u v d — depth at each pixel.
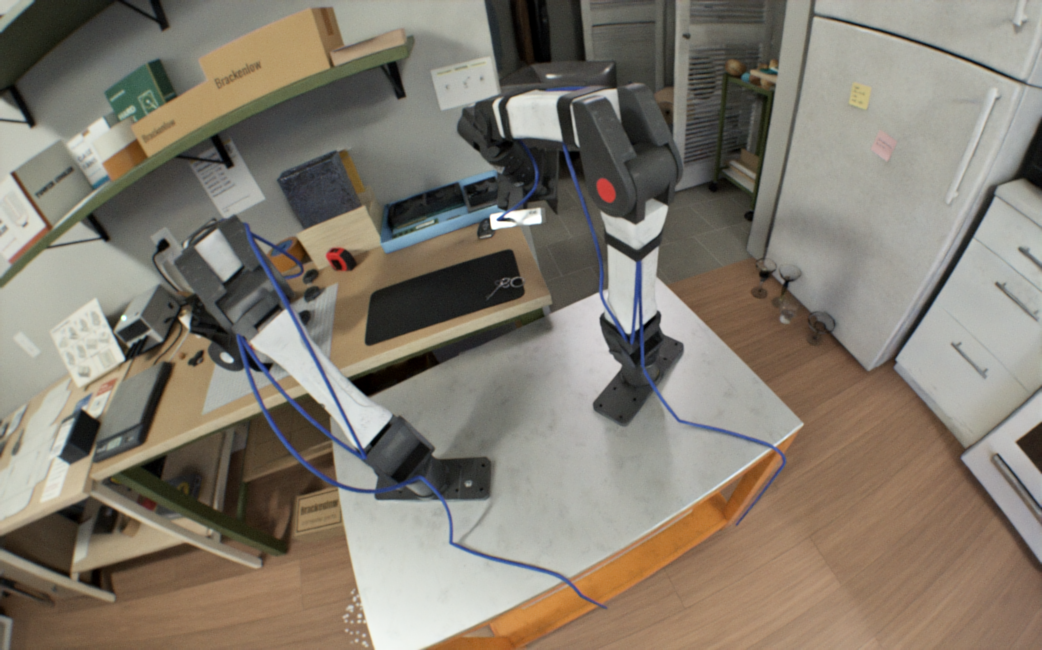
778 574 1.027
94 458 0.434
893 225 1.124
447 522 0.521
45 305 0.493
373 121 0.839
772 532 1.116
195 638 0.733
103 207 0.520
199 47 0.480
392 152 0.920
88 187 0.420
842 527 1.102
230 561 0.962
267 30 0.416
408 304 0.745
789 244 1.658
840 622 0.908
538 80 2.498
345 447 0.405
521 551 0.497
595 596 0.894
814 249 1.523
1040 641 0.710
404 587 0.452
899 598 0.924
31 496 0.333
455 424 0.634
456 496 0.540
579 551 0.498
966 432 1.151
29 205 0.259
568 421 0.637
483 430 0.627
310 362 0.384
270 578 0.953
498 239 0.885
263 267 0.311
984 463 1.058
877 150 1.066
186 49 0.463
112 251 0.595
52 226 0.324
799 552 1.066
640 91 0.367
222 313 0.301
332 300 0.772
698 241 2.117
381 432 0.464
